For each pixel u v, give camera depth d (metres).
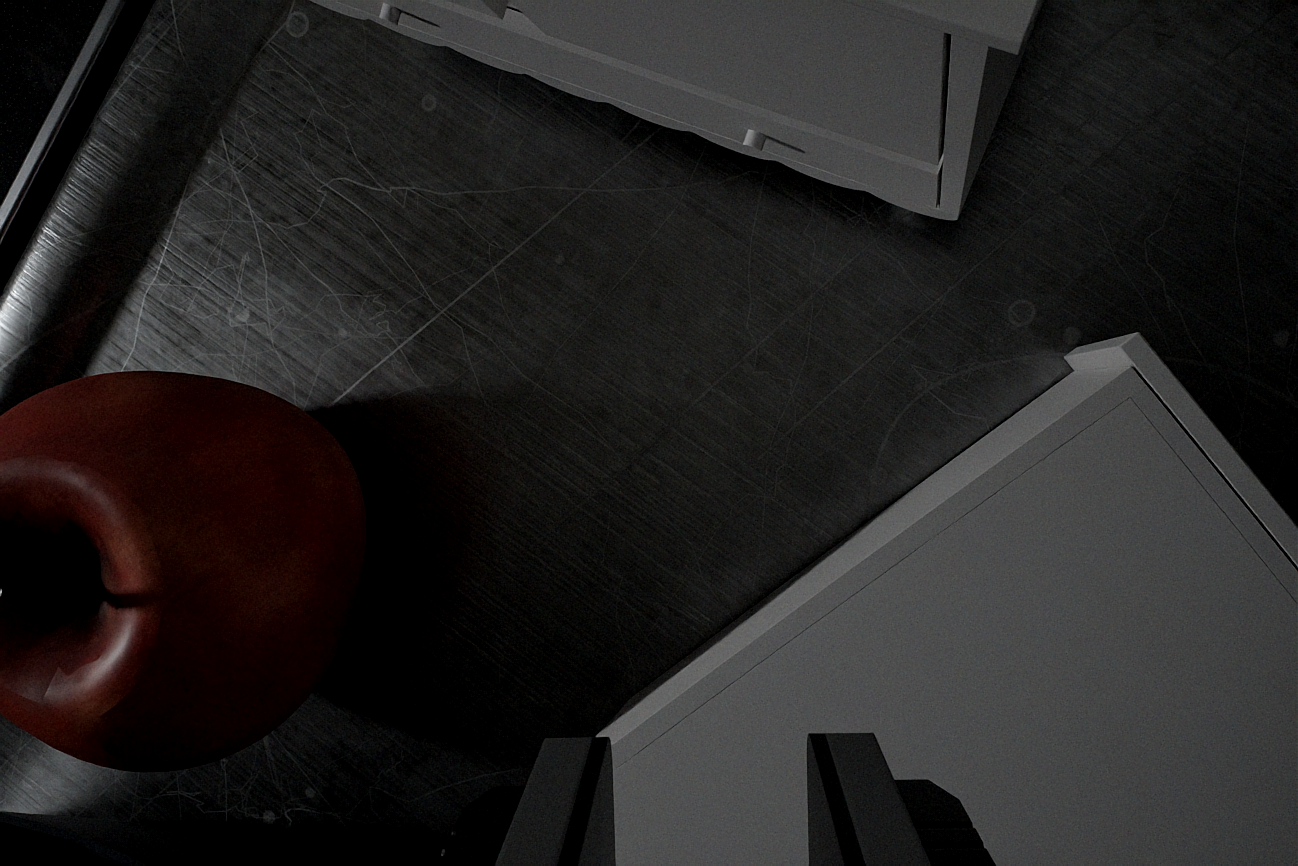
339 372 0.236
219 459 0.188
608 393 0.224
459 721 0.235
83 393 0.196
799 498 0.217
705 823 0.159
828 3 0.093
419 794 0.238
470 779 0.235
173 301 0.244
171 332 0.244
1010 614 0.148
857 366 0.213
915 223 0.209
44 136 0.243
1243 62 0.196
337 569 0.205
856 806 0.100
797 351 0.215
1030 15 0.075
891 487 0.213
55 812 0.257
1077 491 0.145
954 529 0.149
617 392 0.223
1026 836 0.149
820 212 0.213
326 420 0.237
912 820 0.106
